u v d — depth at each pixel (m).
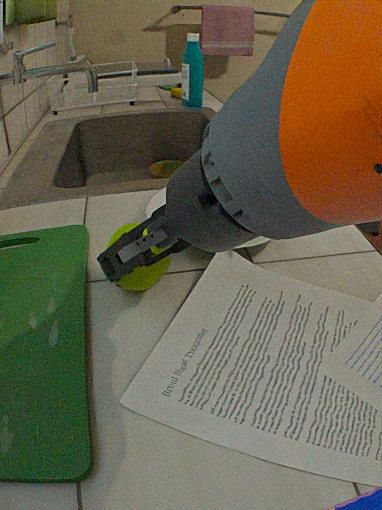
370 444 0.241
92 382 0.292
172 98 1.135
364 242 0.468
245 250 0.445
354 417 0.263
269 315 0.358
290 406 0.276
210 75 1.876
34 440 0.231
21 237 0.443
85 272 0.393
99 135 0.976
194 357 0.317
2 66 0.619
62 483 0.216
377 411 0.265
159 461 0.238
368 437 0.246
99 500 0.209
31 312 0.338
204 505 0.211
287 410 0.273
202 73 0.963
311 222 0.184
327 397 0.281
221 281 0.389
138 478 0.226
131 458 0.239
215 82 1.910
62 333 0.319
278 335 0.338
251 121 0.163
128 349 0.322
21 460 0.216
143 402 0.278
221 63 1.836
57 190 0.568
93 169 1.028
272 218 0.191
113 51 1.673
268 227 0.201
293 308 0.366
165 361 0.310
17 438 0.230
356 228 0.496
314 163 0.145
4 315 0.332
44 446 0.229
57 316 0.336
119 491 0.216
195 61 0.927
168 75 1.384
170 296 0.379
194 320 0.348
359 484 0.215
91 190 0.564
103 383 0.292
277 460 0.237
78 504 0.204
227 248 0.264
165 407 0.276
